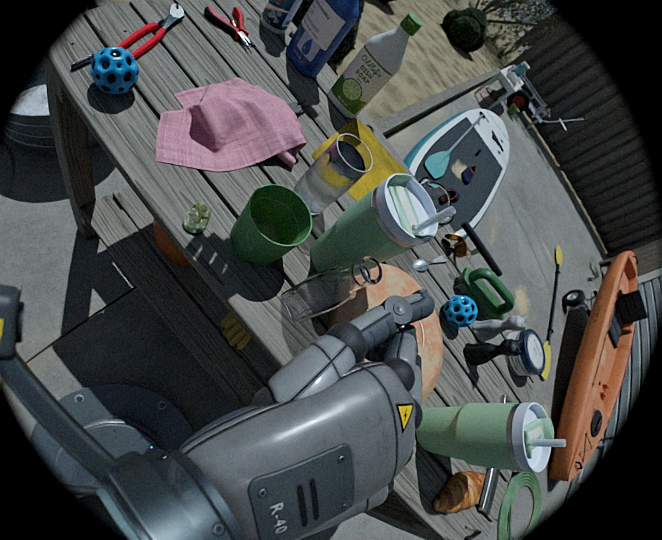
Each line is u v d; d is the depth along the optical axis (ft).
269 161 1.645
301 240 1.242
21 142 2.849
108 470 0.258
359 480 0.365
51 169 3.210
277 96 1.861
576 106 15.505
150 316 3.348
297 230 1.351
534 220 11.423
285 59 2.042
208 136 1.447
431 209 1.254
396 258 1.943
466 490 1.470
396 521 1.913
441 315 1.996
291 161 1.663
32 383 0.221
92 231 3.167
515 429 1.116
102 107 1.230
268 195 1.296
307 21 1.830
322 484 0.333
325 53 1.919
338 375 0.408
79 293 3.019
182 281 2.930
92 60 1.126
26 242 2.854
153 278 2.792
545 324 8.896
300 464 0.323
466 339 2.061
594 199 17.459
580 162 16.951
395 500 2.071
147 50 1.454
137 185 1.217
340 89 2.039
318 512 0.332
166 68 1.483
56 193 3.174
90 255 3.197
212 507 0.256
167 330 3.397
